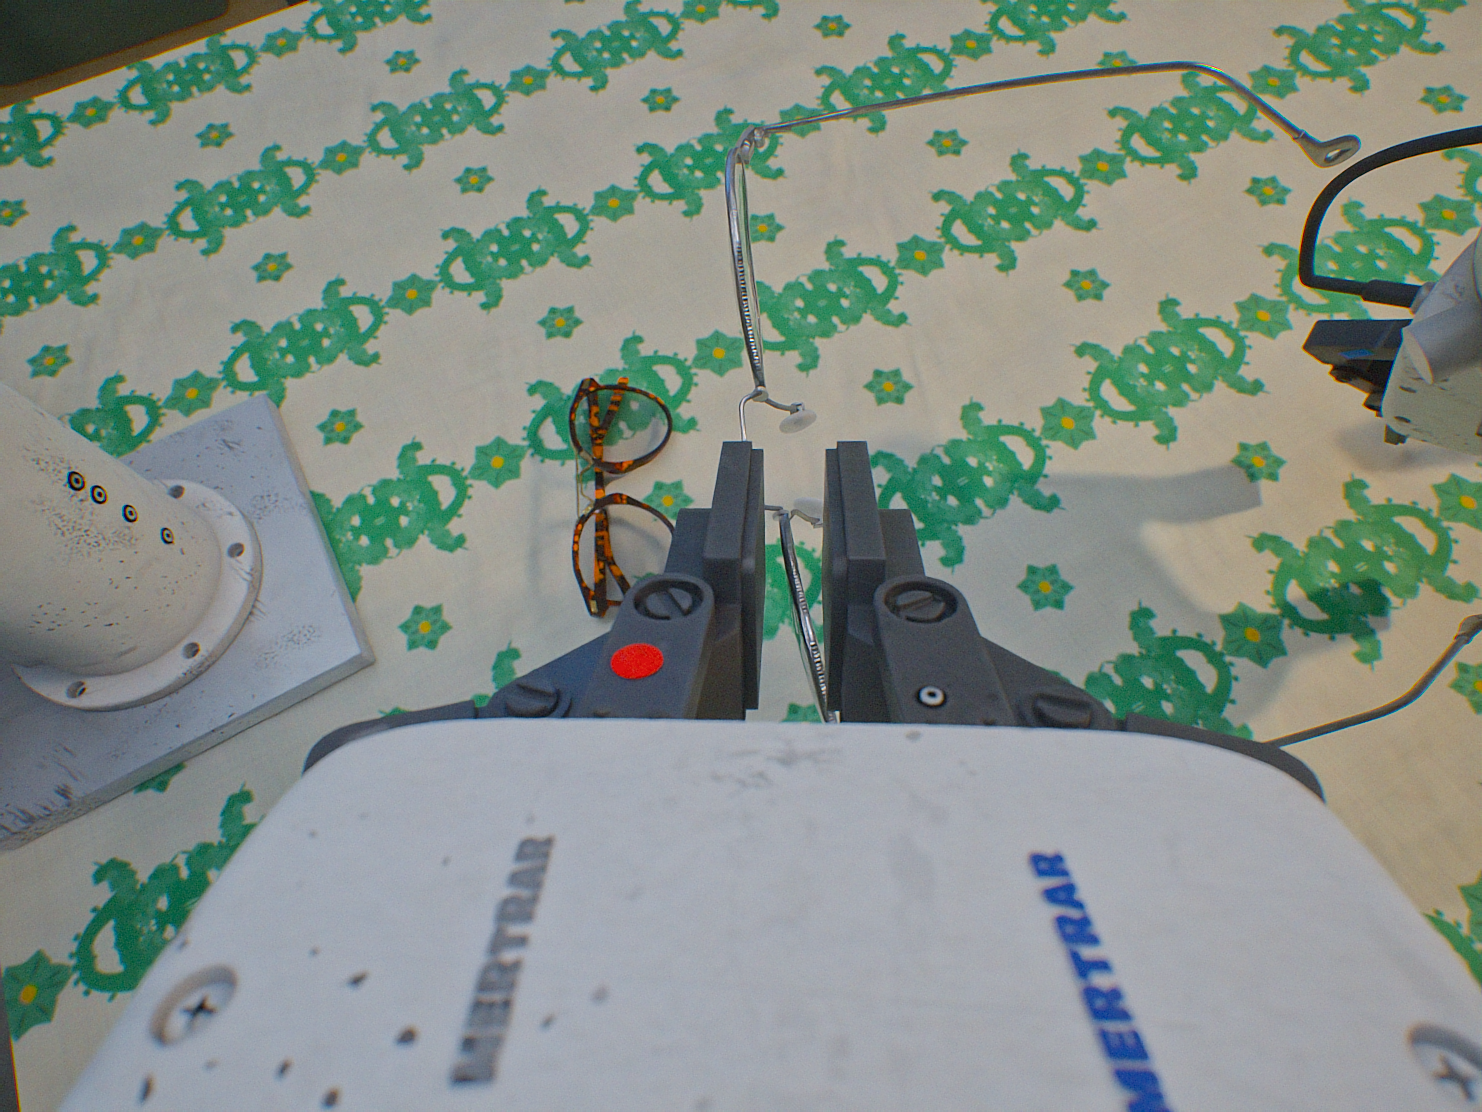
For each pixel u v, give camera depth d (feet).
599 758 0.248
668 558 0.417
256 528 1.456
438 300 1.707
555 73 1.973
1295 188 1.711
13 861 1.296
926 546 1.430
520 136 1.891
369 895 0.207
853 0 2.025
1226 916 0.194
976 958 0.183
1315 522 1.411
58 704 1.343
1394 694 1.289
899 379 1.570
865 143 1.826
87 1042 1.189
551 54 2.001
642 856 0.212
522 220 1.785
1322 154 0.607
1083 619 1.363
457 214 1.803
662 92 1.926
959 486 1.473
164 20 5.255
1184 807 0.225
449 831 0.224
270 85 2.007
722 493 0.418
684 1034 0.170
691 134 1.865
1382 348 1.053
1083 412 1.521
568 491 1.509
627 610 0.351
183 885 1.267
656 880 0.205
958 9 1.992
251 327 1.705
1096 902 0.196
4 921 1.261
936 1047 0.166
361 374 1.641
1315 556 1.386
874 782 0.234
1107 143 1.790
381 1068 0.168
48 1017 1.205
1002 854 0.209
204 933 0.204
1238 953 0.186
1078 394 1.537
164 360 1.681
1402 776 1.240
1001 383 1.555
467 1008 0.178
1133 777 0.236
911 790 0.231
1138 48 1.904
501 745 0.256
